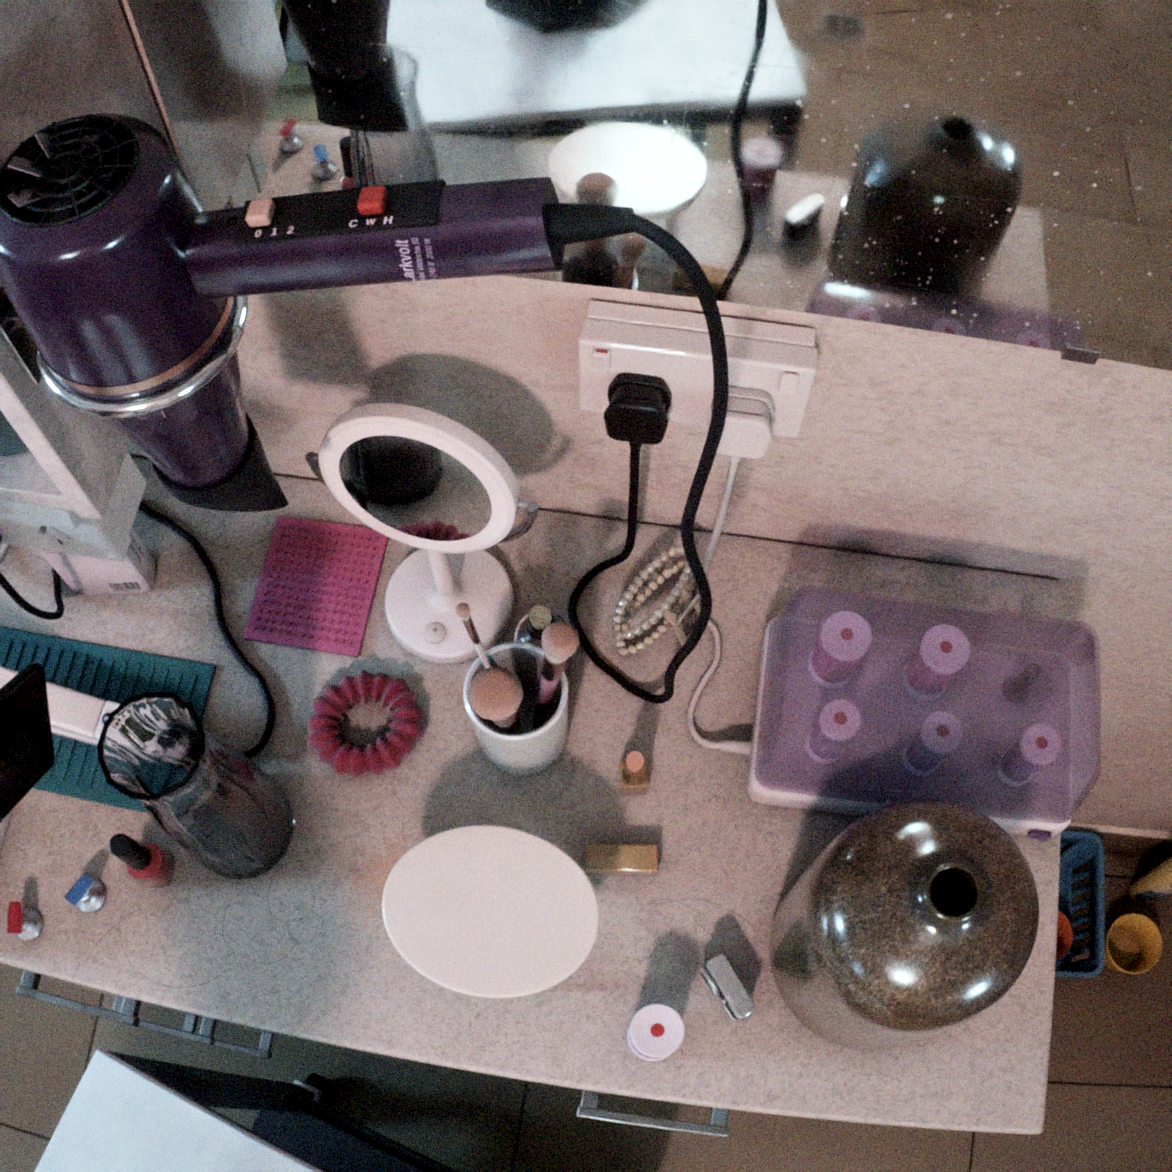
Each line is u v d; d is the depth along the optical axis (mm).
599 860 831
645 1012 745
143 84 603
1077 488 828
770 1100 772
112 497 719
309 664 920
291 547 961
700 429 844
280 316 797
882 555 959
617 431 748
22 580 954
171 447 558
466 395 851
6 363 520
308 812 868
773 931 801
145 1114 806
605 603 941
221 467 599
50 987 1554
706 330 717
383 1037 794
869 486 874
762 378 717
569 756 886
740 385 727
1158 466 785
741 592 944
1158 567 907
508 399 848
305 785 877
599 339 713
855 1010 669
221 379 540
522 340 782
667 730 894
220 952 820
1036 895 664
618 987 810
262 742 881
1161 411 730
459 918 754
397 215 441
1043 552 918
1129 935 1569
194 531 972
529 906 757
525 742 801
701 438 854
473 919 754
